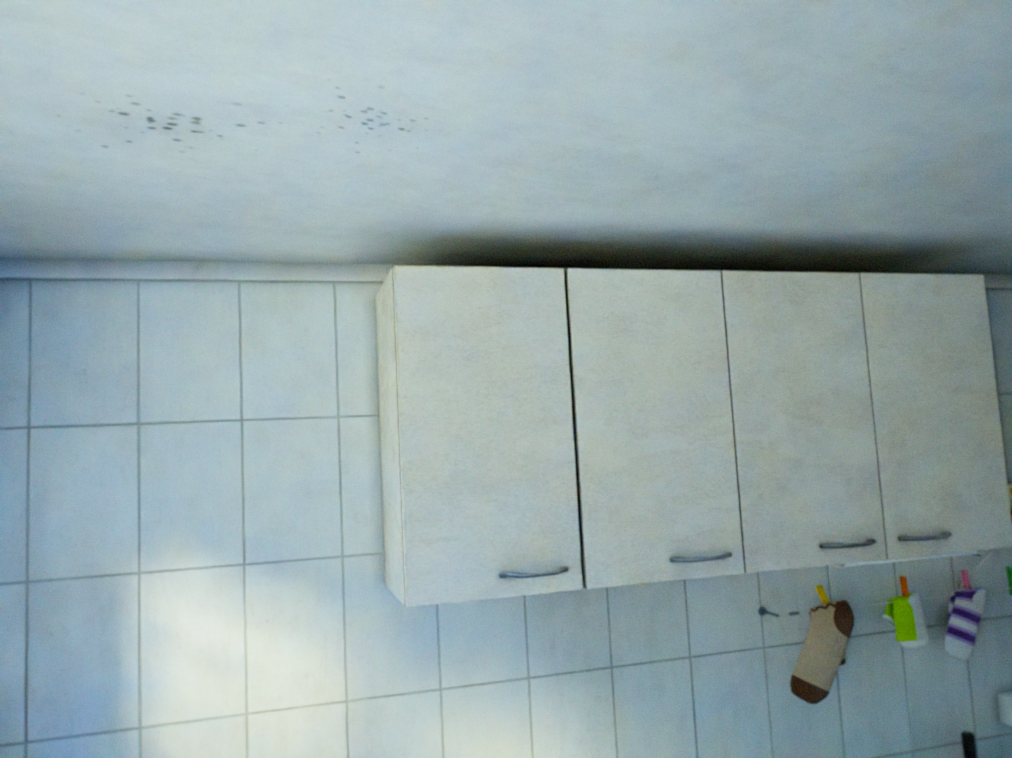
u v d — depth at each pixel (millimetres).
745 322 1711
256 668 1666
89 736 1571
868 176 1381
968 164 1345
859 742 2019
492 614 1809
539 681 1820
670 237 1714
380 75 934
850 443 1747
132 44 840
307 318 1773
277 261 1748
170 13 787
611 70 950
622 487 1594
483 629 1800
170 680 1620
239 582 1675
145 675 1609
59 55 854
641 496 1603
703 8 826
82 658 1583
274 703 1667
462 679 1775
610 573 1567
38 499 1594
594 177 1316
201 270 1713
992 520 1825
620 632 1884
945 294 1861
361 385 1788
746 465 1673
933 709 2088
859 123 1147
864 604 2068
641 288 1654
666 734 1886
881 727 2041
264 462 1715
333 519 1740
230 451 1700
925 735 2072
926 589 2123
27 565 1577
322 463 1747
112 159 1141
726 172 1324
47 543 1589
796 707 1984
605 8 817
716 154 1241
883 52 940
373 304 1816
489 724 1780
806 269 2099
